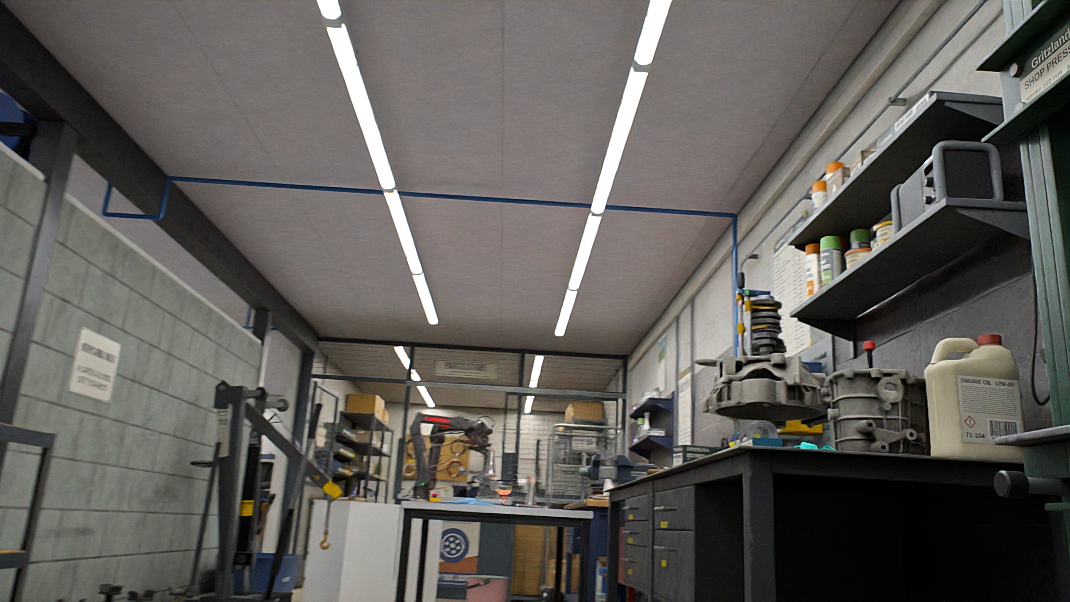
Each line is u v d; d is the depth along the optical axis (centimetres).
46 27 319.8
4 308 320.8
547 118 369.1
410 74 339.0
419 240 539.3
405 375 1046.5
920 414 201.8
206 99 369.1
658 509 244.9
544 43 312.1
